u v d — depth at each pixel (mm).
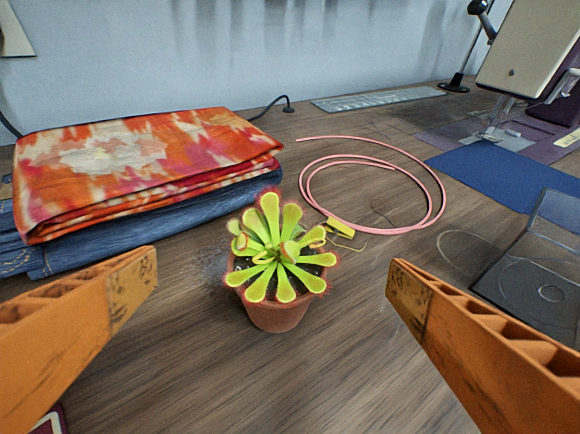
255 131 294
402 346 183
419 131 484
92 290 71
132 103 428
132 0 357
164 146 281
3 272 186
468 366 66
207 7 406
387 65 683
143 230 229
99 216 203
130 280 88
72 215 192
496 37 350
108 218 204
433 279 91
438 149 430
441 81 794
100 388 154
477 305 75
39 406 57
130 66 398
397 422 150
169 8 383
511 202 324
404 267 101
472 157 412
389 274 111
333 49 569
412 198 320
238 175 261
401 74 732
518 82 346
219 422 146
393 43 650
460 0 686
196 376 162
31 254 196
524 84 341
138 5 363
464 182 353
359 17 557
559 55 307
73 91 380
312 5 490
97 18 349
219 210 259
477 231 281
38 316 55
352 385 163
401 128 489
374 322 196
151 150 273
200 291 207
